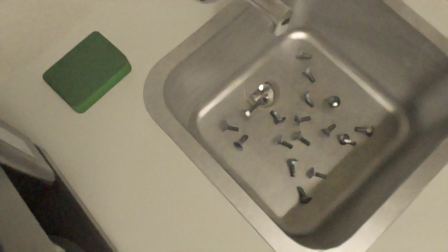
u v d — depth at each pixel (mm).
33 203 467
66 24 563
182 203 505
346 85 724
